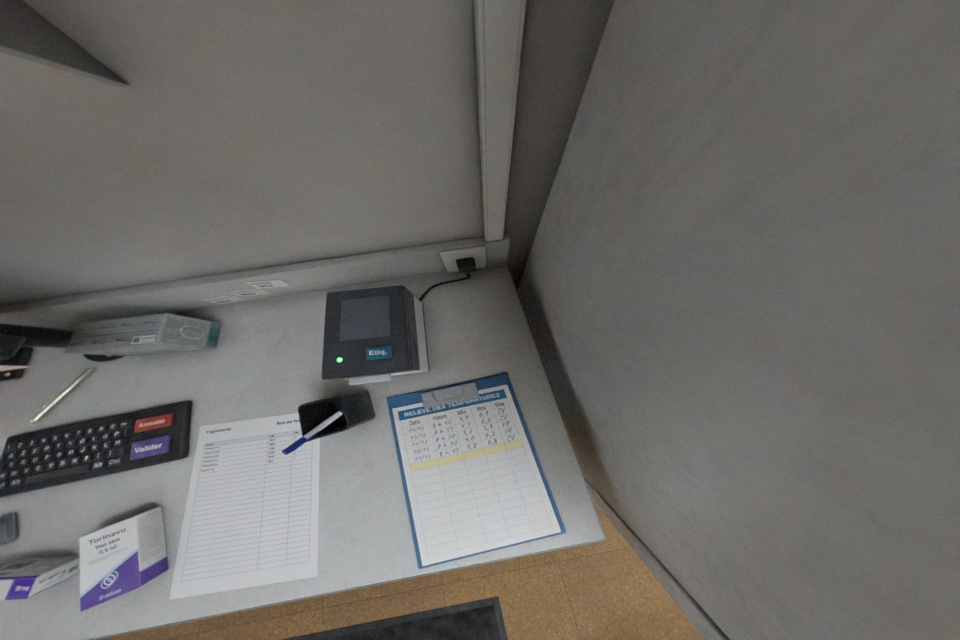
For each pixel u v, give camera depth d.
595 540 0.361
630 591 1.004
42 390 0.455
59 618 0.341
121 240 0.318
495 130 0.236
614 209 0.206
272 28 0.161
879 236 0.082
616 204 0.202
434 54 0.187
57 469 0.397
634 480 0.306
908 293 0.079
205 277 0.423
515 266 0.606
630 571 1.026
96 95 0.179
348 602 1.008
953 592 0.087
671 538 0.259
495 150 0.257
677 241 0.156
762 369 0.128
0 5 0.125
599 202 0.224
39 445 0.410
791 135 0.095
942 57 0.065
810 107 0.089
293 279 0.452
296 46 0.171
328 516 0.377
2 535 0.369
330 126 0.225
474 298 0.506
